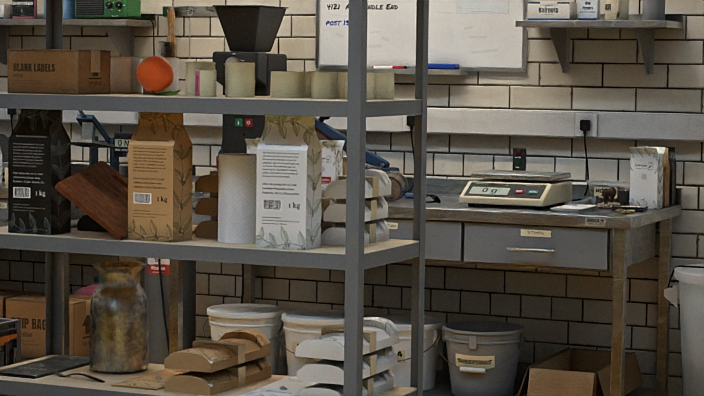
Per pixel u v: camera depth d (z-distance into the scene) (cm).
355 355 454.0
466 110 693.7
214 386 480.5
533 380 627.9
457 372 646.1
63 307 700.6
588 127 671.0
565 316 687.7
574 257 613.2
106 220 483.1
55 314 542.1
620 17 654.0
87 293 749.8
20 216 497.3
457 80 699.8
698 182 663.6
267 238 466.3
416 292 493.7
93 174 501.9
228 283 746.4
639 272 674.8
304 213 461.8
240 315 678.0
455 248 630.7
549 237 616.4
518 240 621.0
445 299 707.4
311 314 682.6
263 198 466.0
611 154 676.5
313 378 465.8
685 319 621.3
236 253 466.3
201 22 744.2
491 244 625.1
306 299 732.2
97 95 482.0
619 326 609.9
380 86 479.5
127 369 510.0
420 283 490.1
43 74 491.6
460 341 641.7
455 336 643.5
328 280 727.6
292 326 670.0
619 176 675.7
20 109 500.7
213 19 741.8
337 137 701.1
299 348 467.1
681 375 670.6
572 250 613.3
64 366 517.3
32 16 758.4
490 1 690.7
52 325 542.8
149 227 480.6
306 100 455.8
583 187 678.6
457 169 702.0
